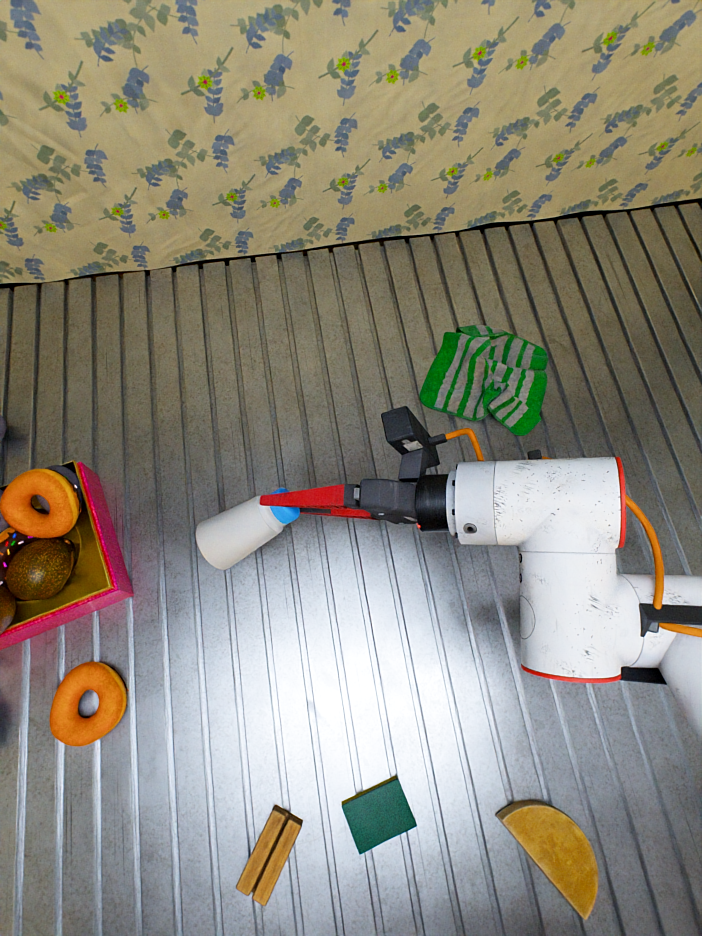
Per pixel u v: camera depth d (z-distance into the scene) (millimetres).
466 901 659
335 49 681
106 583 738
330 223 946
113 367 905
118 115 712
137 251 928
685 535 814
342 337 927
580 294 960
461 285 965
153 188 824
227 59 666
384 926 650
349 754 712
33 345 918
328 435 866
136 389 891
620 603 435
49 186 792
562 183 943
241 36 645
